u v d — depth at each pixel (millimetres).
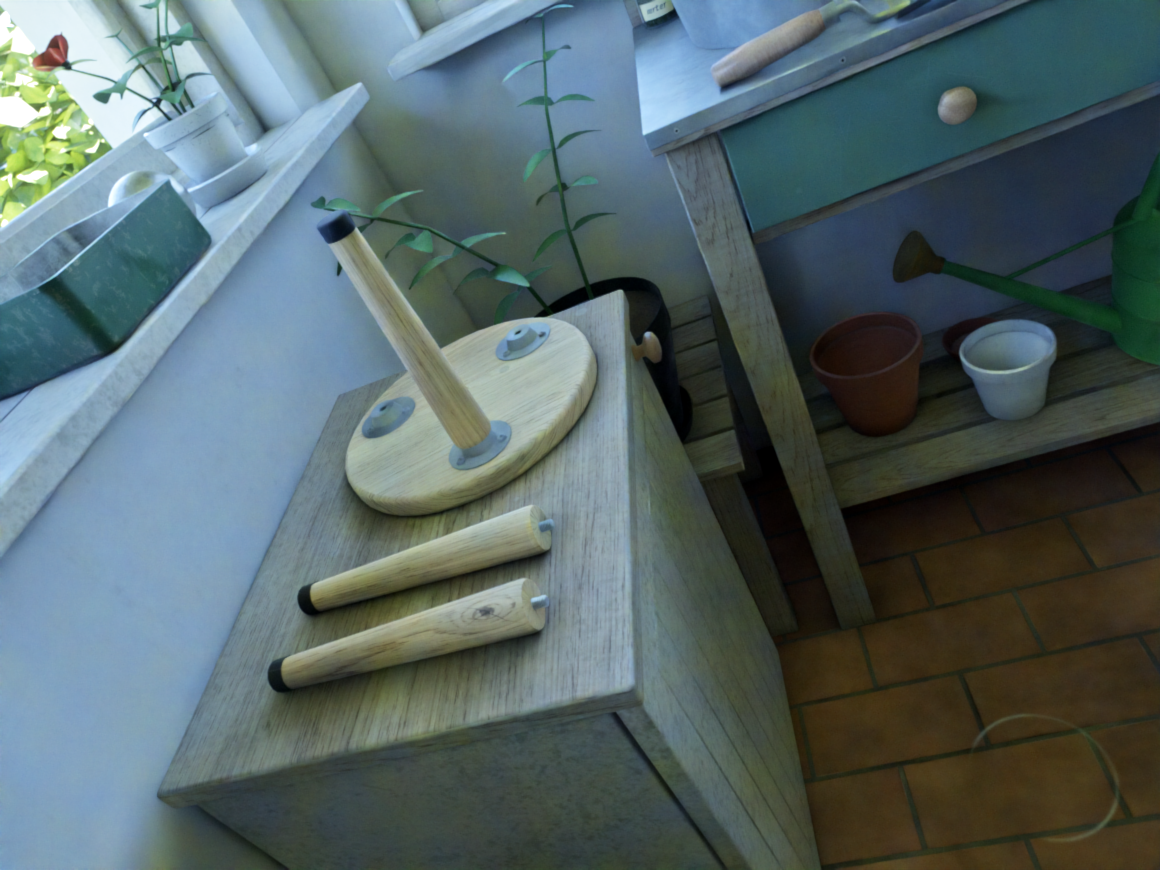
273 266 930
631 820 584
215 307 811
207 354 779
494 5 1124
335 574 667
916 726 1102
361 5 1158
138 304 598
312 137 926
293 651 613
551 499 622
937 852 979
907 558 1309
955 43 726
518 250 1389
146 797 575
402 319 594
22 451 485
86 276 560
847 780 1086
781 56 749
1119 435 1317
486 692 503
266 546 774
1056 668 1083
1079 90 748
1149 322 1082
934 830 998
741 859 622
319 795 574
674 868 630
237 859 632
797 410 996
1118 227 1058
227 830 632
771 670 1068
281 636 634
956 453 1145
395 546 661
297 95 1113
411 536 662
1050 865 922
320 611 626
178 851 586
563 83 1216
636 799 565
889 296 1425
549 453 669
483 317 1474
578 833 598
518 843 611
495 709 490
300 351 929
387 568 598
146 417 683
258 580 708
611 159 1286
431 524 663
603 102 1232
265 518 785
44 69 777
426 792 567
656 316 1007
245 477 776
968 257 1374
